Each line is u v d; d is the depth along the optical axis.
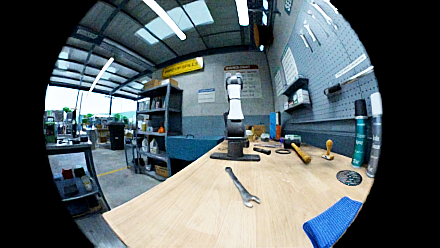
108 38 1.406
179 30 1.297
